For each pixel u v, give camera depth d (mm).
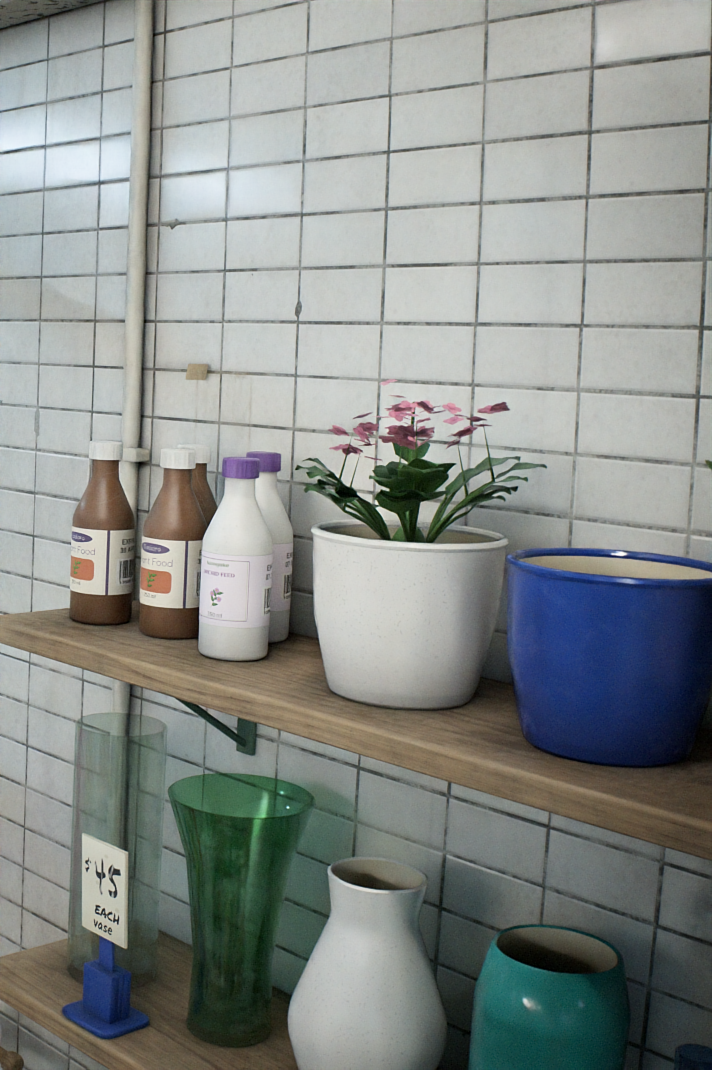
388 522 1170
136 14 1481
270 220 1365
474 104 1172
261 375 1381
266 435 1378
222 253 1419
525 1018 972
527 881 1149
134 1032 1277
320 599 1093
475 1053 1013
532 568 932
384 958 1096
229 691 1118
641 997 1065
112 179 1552
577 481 1106
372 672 1059
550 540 1127
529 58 1127
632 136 1057
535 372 1134
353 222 1283
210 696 1135
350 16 1276
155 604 1299
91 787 1607
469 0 1172
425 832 1233
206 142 1433
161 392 1498
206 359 1442
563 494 1116
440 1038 1101
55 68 1628
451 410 1099
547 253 1122
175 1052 1240
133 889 1552
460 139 1185
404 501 1033
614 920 1084
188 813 1479
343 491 1095
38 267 1663
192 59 1445
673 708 899
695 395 1024
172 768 1497
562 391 1115
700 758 938
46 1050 1688
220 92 1414
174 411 1482
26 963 1420
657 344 1047
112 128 1550
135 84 1485
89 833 1612
